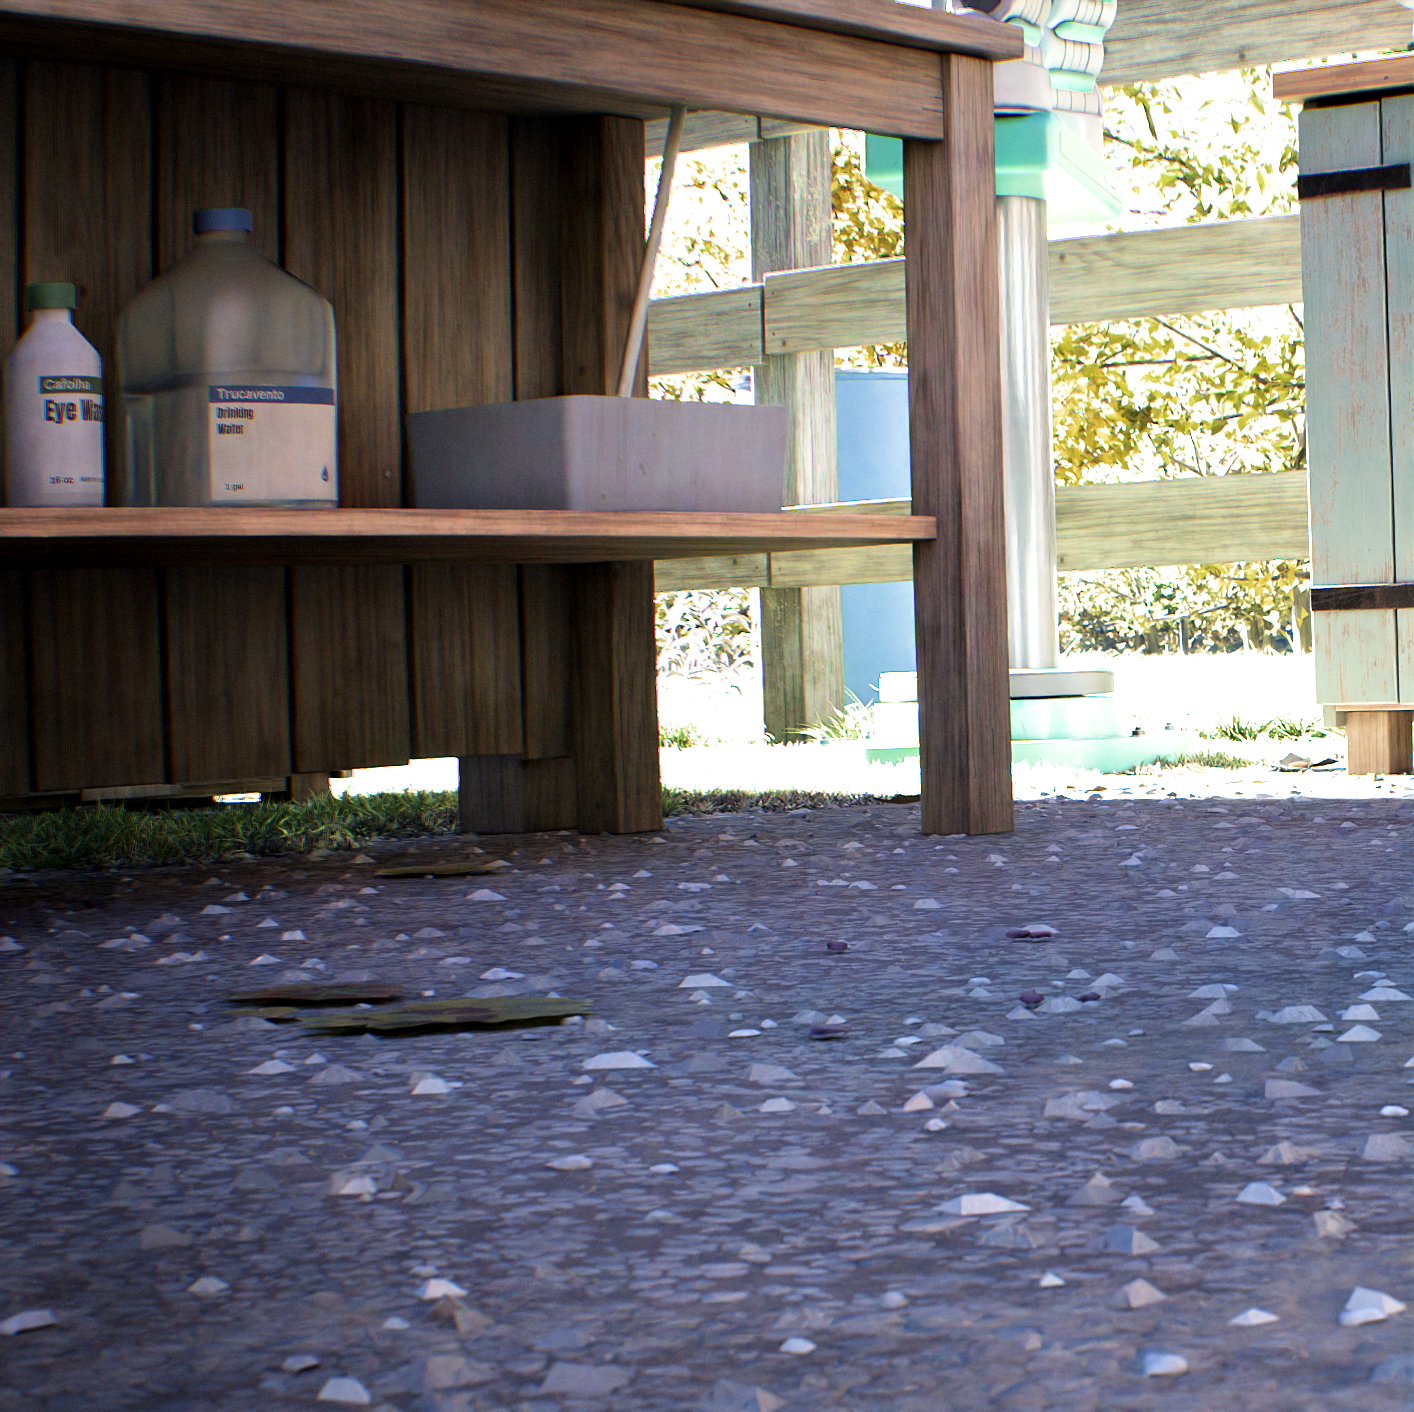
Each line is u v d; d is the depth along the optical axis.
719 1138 1.075
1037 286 4.548
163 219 2.781
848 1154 1.037
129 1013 1.545
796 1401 0.686
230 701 2.867
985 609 2.951
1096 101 4.785
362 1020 1.440
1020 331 4.528
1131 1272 0.824
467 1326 0.768
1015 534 4.540
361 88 2.900
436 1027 1.436
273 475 2.506
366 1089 1.230
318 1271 0.846
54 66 2.672
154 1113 1.171
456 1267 0.849
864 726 5.676
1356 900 2.042
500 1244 0.884
